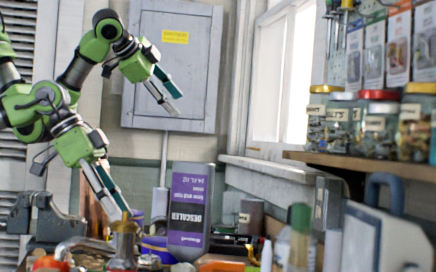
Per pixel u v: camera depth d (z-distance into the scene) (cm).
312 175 161.1
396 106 104.9
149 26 270.5
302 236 71.5
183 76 273.0
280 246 107.3
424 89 96.0
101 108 277.4
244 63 272.6
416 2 106.4
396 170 90.0
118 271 117.1
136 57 164.6
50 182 265.7
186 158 283.3
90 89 269.7
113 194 140.5
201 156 284.3
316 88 140.4
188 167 144.6
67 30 266.0
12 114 135.7
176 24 272.3
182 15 272.8
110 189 141.2
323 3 166.4
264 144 241.1
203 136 284.4
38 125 168.9
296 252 71.7
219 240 177.0
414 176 84.7
